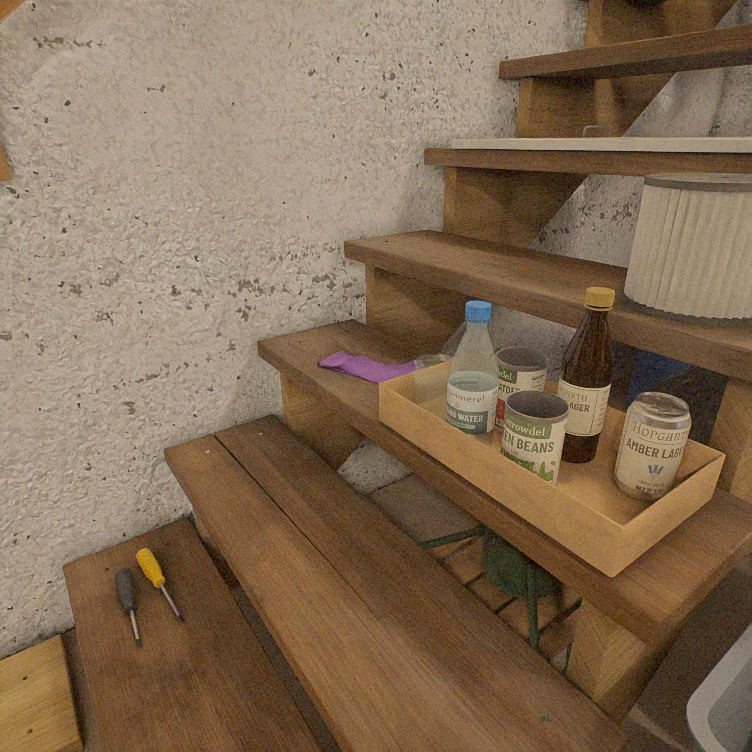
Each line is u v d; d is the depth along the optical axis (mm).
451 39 1189
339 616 707
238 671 838
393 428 783
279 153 1043
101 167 876
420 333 1302
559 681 619
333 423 1235
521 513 601
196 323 1060
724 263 605
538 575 989
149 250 968
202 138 951
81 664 1059
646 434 582
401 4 1090
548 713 585
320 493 951
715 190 581
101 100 843
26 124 800
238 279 1090
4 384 899
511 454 620
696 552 550
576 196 1652
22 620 1063
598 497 629
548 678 623
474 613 709
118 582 978
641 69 1127
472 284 882
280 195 1077
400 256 1026
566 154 933
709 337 600
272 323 1166
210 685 818
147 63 863
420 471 734
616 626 563
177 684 820
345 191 1162
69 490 1029
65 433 984
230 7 907
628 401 1994
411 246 1112
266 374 1202
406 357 1043
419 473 738
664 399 604
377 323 1210
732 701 573
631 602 494
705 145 742
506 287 823
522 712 587
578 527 536
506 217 1342
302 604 726
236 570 801
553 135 1341
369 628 689
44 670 1007
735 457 630
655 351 652
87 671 842
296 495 947
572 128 1374
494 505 624
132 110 874
